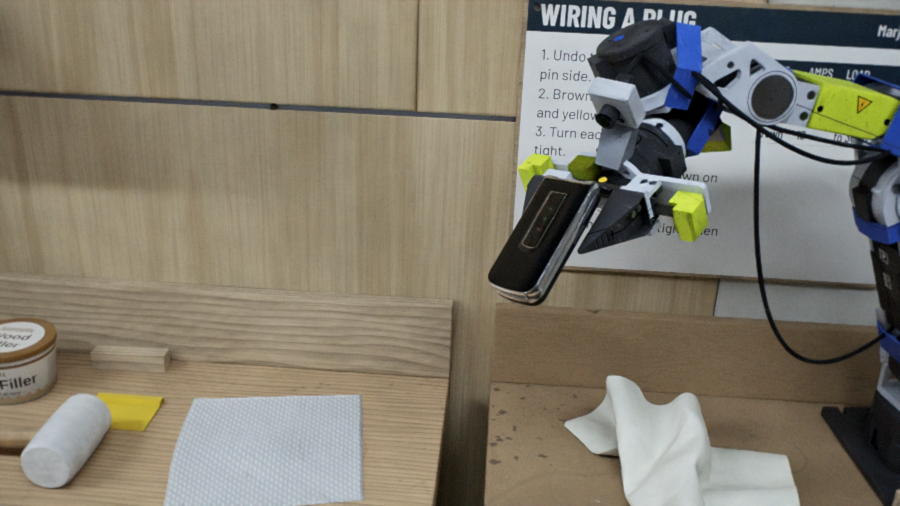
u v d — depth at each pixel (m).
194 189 1.018
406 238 1.024
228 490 0.859
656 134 0.712
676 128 0.723
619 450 0.898
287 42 0.944
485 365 1.082
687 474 0.814
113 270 1.065
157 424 0.959
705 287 1.023
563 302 1.042
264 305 1.048
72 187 1.027
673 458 0.853
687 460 0.833
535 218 0.661
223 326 1.063
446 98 0.956
